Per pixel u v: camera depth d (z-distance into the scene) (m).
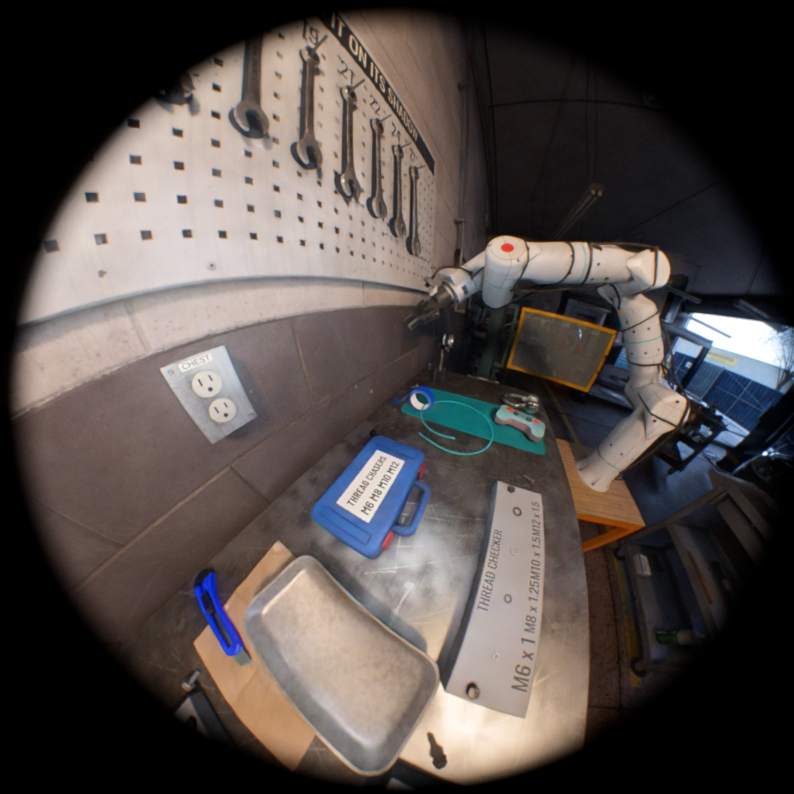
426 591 0.156
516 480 0.307
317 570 0.161
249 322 0.177
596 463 0.385
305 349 0.276
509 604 0.115
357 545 0.178
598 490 0.366
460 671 0.061
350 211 0.214
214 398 0.134
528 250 0.241
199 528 0.135
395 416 0.506
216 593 0.096
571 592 0.114
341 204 0.193
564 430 1.634
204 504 0.147
